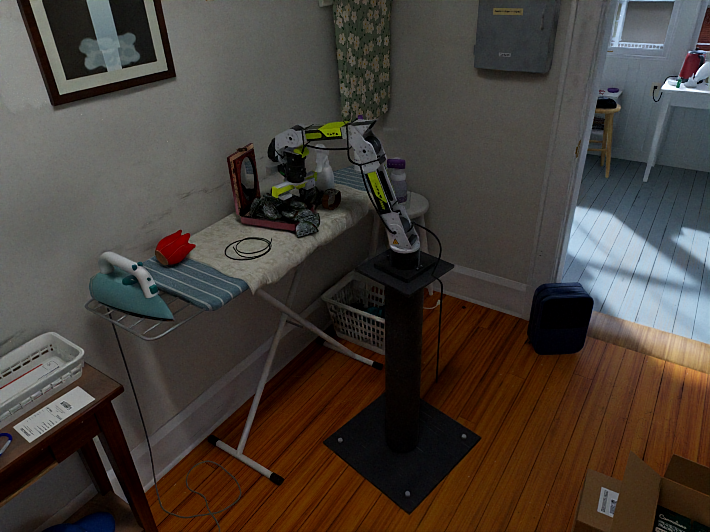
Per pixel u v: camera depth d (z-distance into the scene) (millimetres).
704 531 1627
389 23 2368
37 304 1419
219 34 1691
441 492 1878
